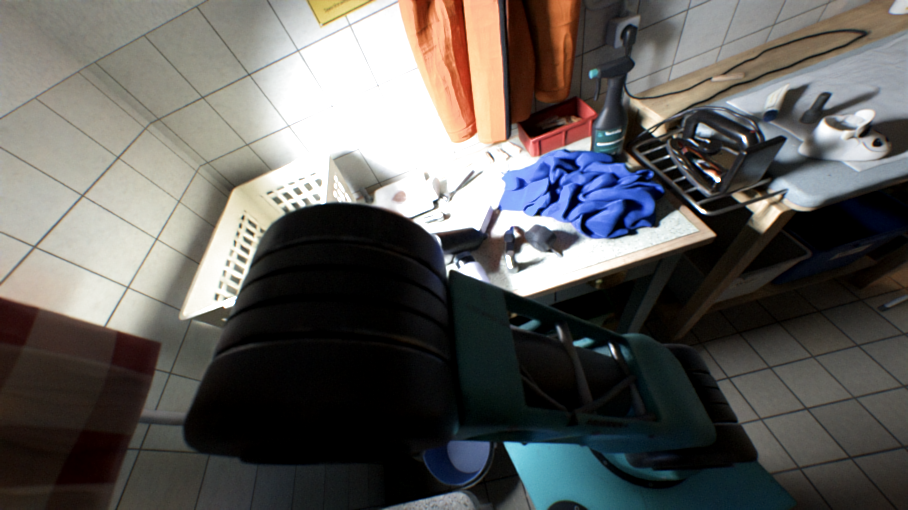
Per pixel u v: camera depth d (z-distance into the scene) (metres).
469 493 0.578
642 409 0.216
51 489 0.095
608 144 0.791
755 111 0.776
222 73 0.772
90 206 0.632
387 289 0.108
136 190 0.734
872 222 1.073
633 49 0.900
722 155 0.676
